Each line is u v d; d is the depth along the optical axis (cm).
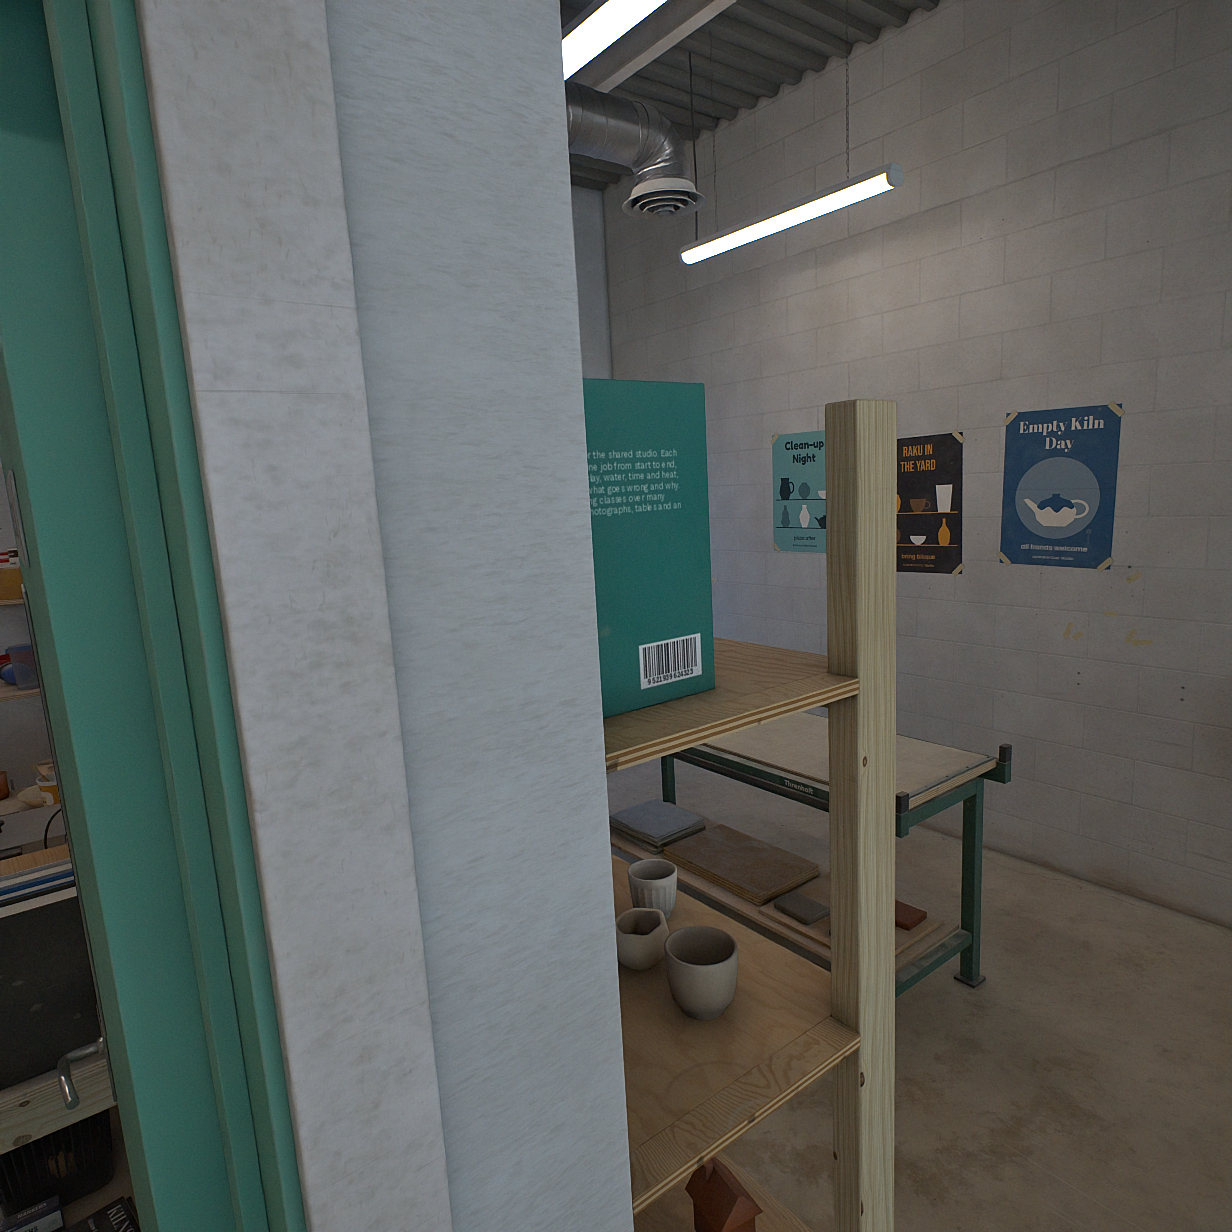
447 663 38.8
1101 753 340.9
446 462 37.8
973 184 348.7
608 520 66.1
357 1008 36.5
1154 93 292.7
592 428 64.2
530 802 42.6
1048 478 341.5
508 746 41.4
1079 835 353.2
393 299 35.5
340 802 35.1
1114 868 343.5
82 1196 182.8
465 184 36.9
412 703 37.9
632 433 66.7
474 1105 42.4
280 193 31.2
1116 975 287.9
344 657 34.5
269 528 32.2
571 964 45.4
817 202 326.9
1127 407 314.3
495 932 42.1
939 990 285.2
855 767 78.6
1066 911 330.6
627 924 99.1
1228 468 291.4
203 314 30.0
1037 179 328.0
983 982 288.2
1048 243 328.3
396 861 37.0
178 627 35.9
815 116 405.8
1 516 367.5
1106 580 329.4
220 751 33.0
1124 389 314.2
